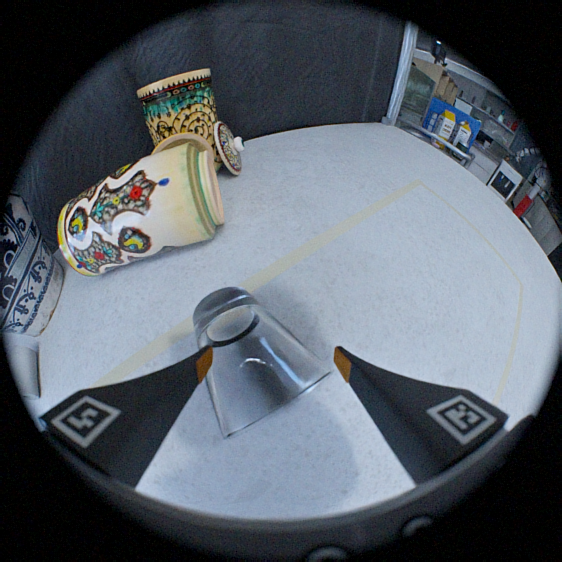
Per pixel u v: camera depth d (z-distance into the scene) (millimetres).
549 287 204
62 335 158
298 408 146
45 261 154
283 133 445
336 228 251
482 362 150
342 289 205
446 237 255
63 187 189
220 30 154
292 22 183
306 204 275
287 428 136
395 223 262
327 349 173
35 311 131
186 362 79
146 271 215
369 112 578
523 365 131
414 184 334
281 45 235
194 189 151
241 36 183
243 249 231
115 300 192
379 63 369
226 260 223
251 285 206
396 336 177
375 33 231
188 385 70
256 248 232
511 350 149
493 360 148
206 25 130
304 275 213
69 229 121
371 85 455
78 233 126
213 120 230
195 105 185
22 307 103
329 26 208
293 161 348
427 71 680
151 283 206
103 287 201
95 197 124
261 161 348
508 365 139
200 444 124
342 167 343
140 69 148
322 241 238
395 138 509
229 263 221
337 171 332
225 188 298
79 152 181
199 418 137
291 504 95
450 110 546
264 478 110
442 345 168
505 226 308
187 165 141
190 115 192
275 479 110
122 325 177
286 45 241
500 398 118
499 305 189
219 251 229
